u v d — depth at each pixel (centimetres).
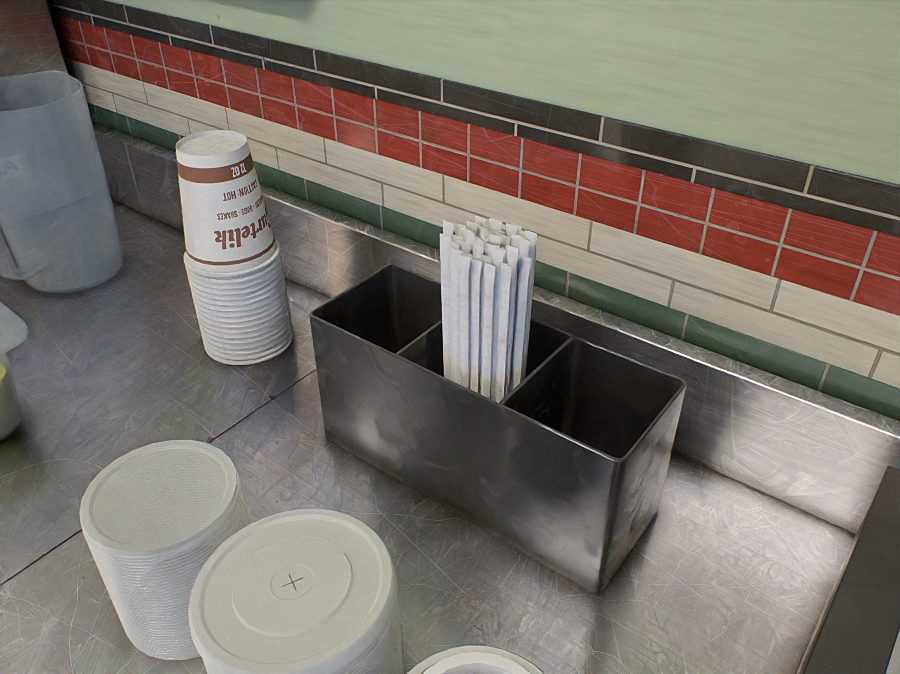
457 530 58.3
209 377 73.5
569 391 59.4
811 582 54.4
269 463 64.1
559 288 67.5
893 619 39.2
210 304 71.1
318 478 62.7
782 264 54.0
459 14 60.7
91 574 55.0
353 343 57.0
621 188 59.0
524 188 64.7
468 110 64.3
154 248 94.2
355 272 80.0
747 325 58.0
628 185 58.5
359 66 69.4
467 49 61.8
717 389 59.3
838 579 46.1
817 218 51.1
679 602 53.1
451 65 63.5
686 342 61.0
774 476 59.9
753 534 57.9
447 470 57.3
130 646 50.4
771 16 47.2
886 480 47.0
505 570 55.3
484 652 39.2
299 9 71.0
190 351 76.9
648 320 63.3
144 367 74.7
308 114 76.7
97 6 90.0
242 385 72.5
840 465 55.9
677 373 60.9
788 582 54.4
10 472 63.2
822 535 57.8
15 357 76.1
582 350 56.6
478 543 57.3
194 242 68.4
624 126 56.3
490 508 56.3
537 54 58.2
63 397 71.1
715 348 60.6
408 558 56.1
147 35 86.7
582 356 56.8
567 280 66.5
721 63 50.3
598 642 50.6
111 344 77.9
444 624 51.7
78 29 95.0
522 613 52.4
